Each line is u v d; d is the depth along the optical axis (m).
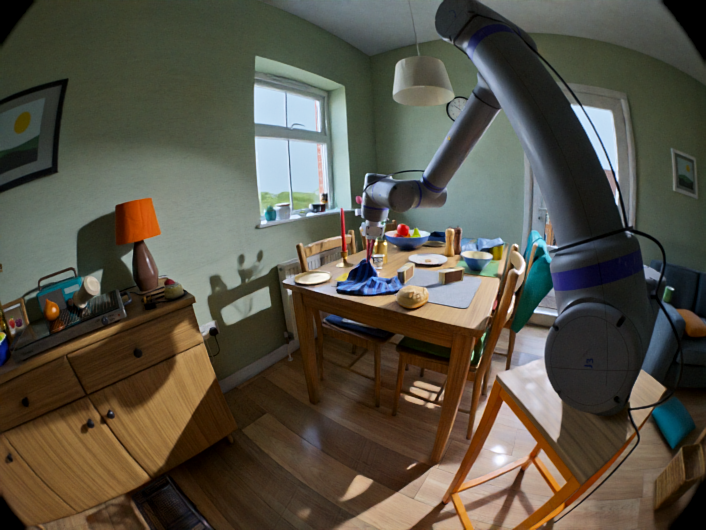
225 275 1.365
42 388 0.314
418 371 1.568
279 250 1.662
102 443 0.470
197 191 1.149
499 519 0.540
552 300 2.270
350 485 0.837
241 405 1.308
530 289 1.076
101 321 0.529
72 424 0.385
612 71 0.785
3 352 0.216
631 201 1.089
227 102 1.152
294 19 1.298
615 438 0.212
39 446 0.220
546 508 0.229
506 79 0.273
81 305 0.556
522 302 1.125
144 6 0.500
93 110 0.584
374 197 0.850
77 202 0.649
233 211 1.346
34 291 0.495
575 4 0.495
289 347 1.826
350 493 0.797
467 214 2.066
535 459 0.666
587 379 0.209
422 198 0.804
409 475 0.860
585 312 0.220
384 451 1.007
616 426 0.234
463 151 0.626
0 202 0.273
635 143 0.911
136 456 0.578
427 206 0.843
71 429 0.375
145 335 0.664
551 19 0.817
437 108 1.921
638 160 0.942
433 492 0.755
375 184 0.840
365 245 1.745
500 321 0.768
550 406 0.360
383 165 2.419
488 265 1.184
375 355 1.209
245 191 1.386
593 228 0.218
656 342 0.701
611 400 0.167
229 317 1.414
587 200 0.220
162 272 1.059
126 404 0.586
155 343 0.695
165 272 1.073
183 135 1.010
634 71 0.605
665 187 0.800
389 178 0.834
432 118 1.981
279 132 1.698
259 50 1.191
